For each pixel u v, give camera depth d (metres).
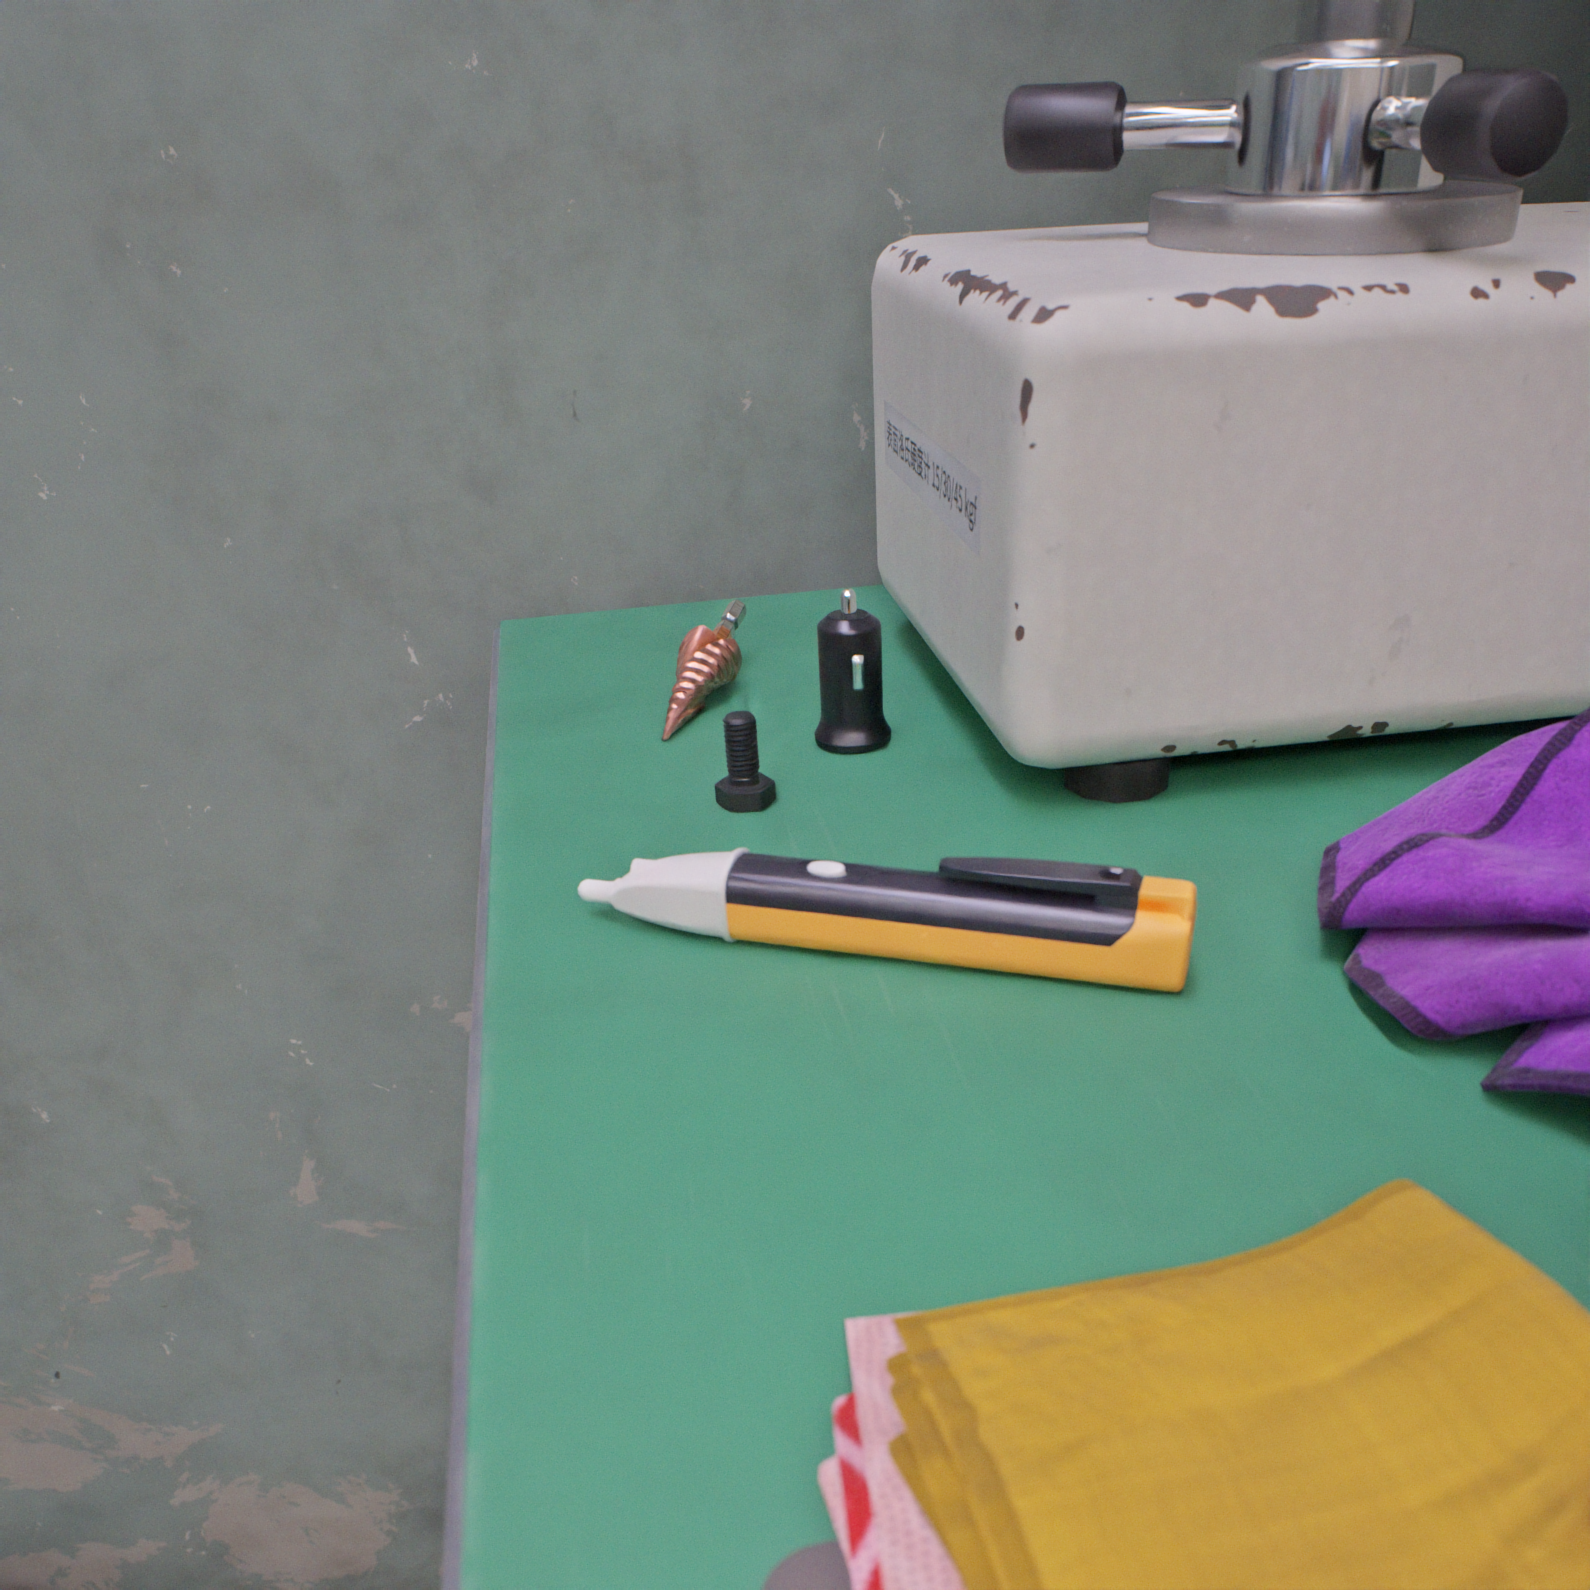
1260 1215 0.264
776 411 0.600
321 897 0.696
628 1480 0.220
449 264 0.547
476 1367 0.241
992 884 0.329
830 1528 0.211
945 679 0.502
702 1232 0.266
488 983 0.344
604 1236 0.267
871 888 0.333
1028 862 0.326
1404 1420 0.199
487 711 0.656
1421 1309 0.216
